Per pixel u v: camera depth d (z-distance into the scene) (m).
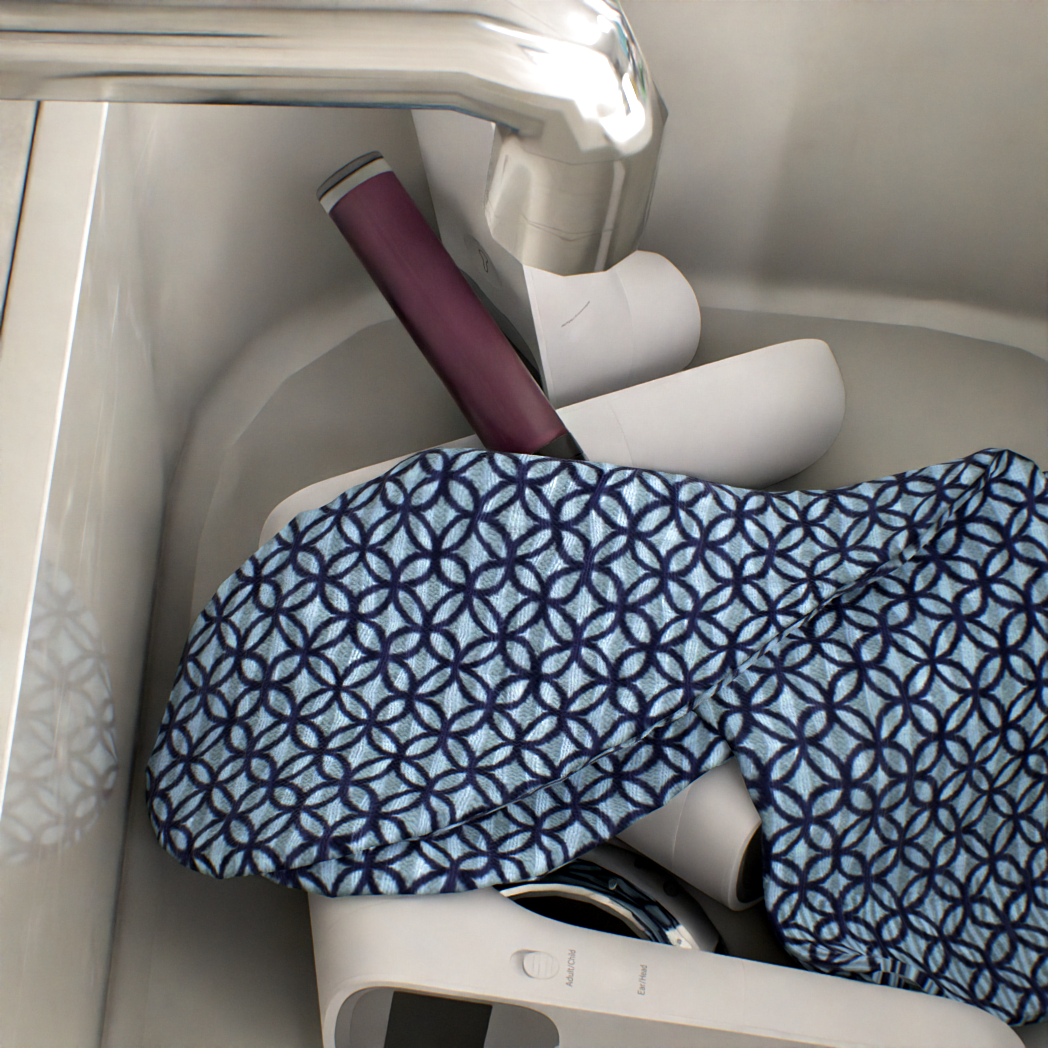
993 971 0.586
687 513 0.581
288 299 0.664
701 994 0.544
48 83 0.355
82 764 0.524
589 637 0.573
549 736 0.566
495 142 0.375
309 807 0.557
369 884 0.549
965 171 0.662
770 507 0.592
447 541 0.580
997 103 0.645
